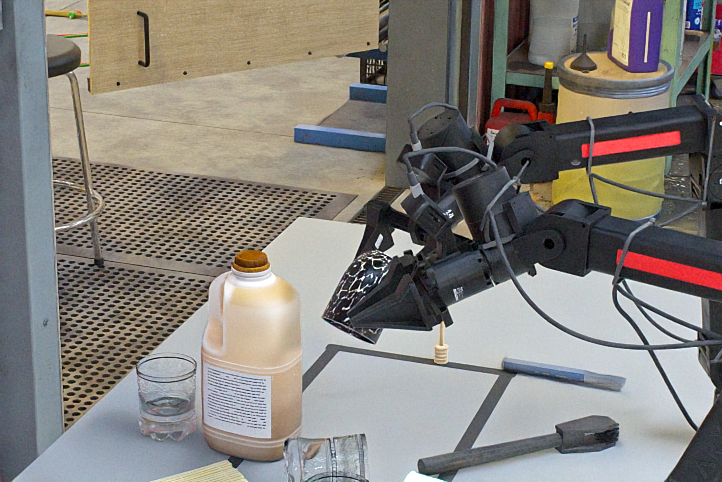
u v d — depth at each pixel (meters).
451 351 2.677
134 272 4.944
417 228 2.197
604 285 2.929
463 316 2.801
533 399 2.528
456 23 5.464
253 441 2.322
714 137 2.209
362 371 2.606
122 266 4.984
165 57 5.071
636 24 5.223
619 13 5.298
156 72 5.069
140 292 4.830
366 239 2.195
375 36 5.469
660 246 1.829
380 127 6.233
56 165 5.793
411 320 1.938
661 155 2.230
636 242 1.840
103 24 4.928
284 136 6.150
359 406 2.499
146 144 6.043
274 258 3.019
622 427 2.451
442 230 1.906
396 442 2.399
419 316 1.937
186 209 5.440
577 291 2.903
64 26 7.523
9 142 2.928
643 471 2.334
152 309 4.704
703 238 1.846
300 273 2.958
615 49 5.348
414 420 2.461
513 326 2.767
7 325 3.050
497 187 1.916
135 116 6.341
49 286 3.075
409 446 2.389
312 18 5.317
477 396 2.535
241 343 2.282
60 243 5.160
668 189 5.698
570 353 2.677
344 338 2.715
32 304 3.025
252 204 5.474
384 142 5.986
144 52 5.028
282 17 5.255
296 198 5.540
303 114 6.395
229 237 5.214
